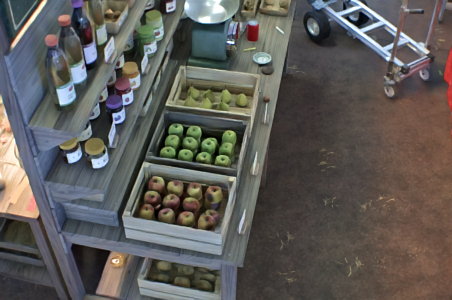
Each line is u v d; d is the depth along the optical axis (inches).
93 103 85.23
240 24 140.08
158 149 111.70
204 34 123.30
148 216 97.23
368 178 150.87
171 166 104.81
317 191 147.89
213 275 120.69
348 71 178.77
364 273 132.25
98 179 91.30
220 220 102.27
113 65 91.07
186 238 99.71
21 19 74.79
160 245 99.08
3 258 124.65
